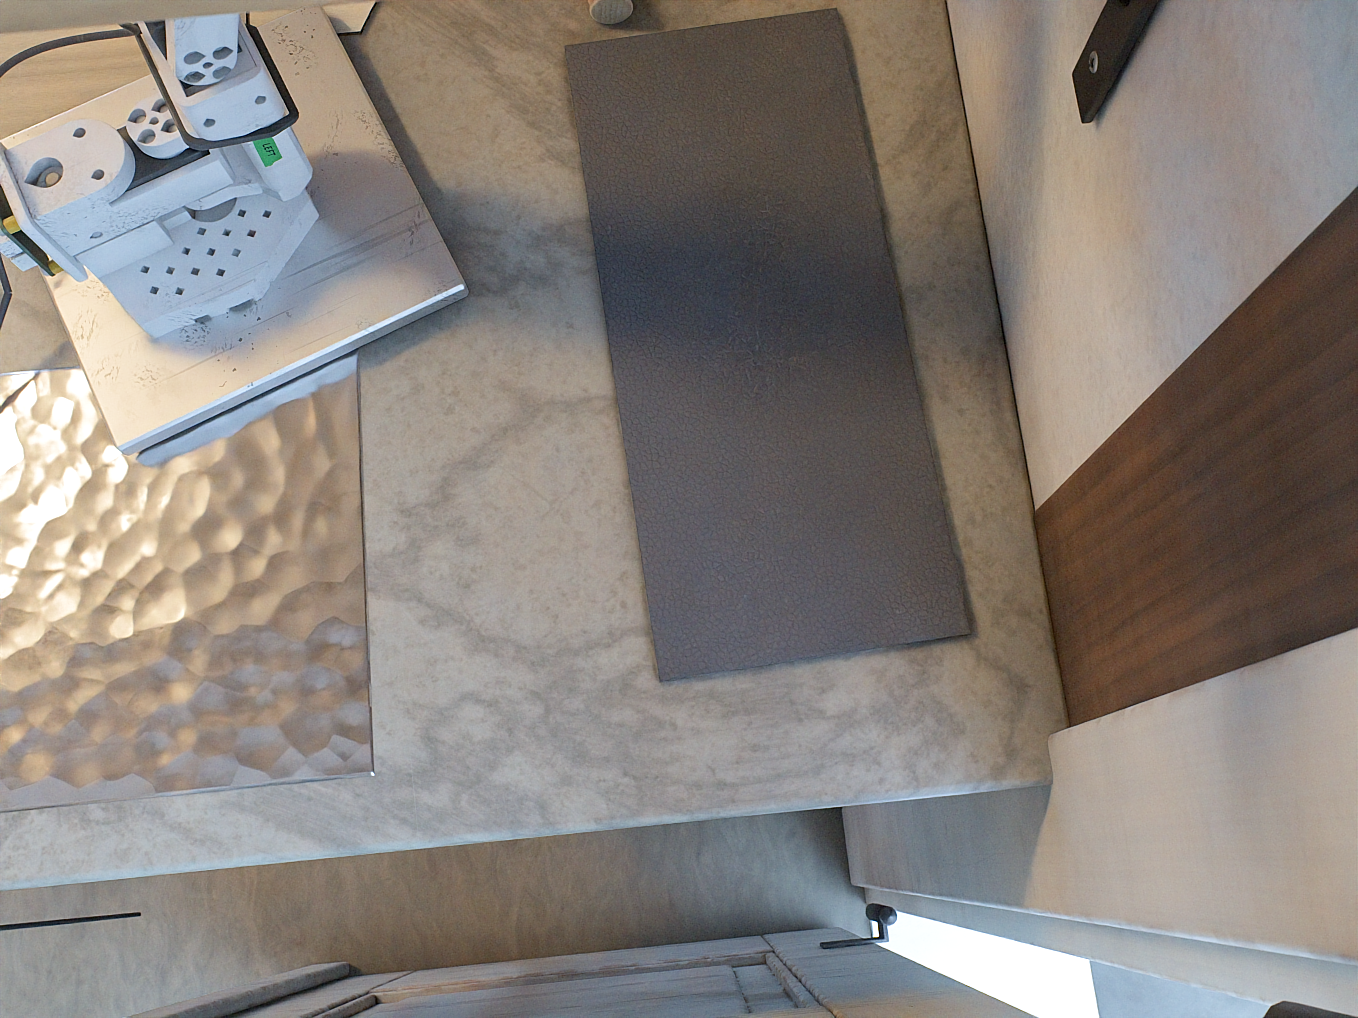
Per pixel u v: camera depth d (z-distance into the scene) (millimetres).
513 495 564
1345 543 308
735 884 1251
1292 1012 308
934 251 592
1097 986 1225
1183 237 385
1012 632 547
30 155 510
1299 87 312
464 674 544
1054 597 542
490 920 1245
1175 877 408
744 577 550
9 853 527
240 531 561
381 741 538
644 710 540
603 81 612
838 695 541
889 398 570
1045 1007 1215
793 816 1267
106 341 569
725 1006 729
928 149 606
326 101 599
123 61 619
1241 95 341
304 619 550
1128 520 448
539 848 1262
